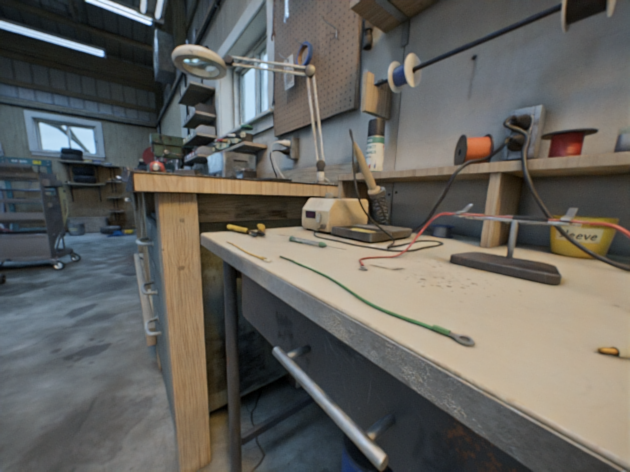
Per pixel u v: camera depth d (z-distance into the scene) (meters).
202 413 0.736
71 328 1.518
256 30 1.628
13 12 4.244
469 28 0.621
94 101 5.132
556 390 0.122
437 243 0.531
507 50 0.565
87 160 4.960
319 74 1.046
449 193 0.691
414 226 0.784
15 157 4.280
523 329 0.180
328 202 0.623
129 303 1.881
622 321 0.196
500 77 0.579
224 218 0.776
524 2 0.535
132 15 3.358
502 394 0.119
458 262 0.352
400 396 0.212
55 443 0.826
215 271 0.787
